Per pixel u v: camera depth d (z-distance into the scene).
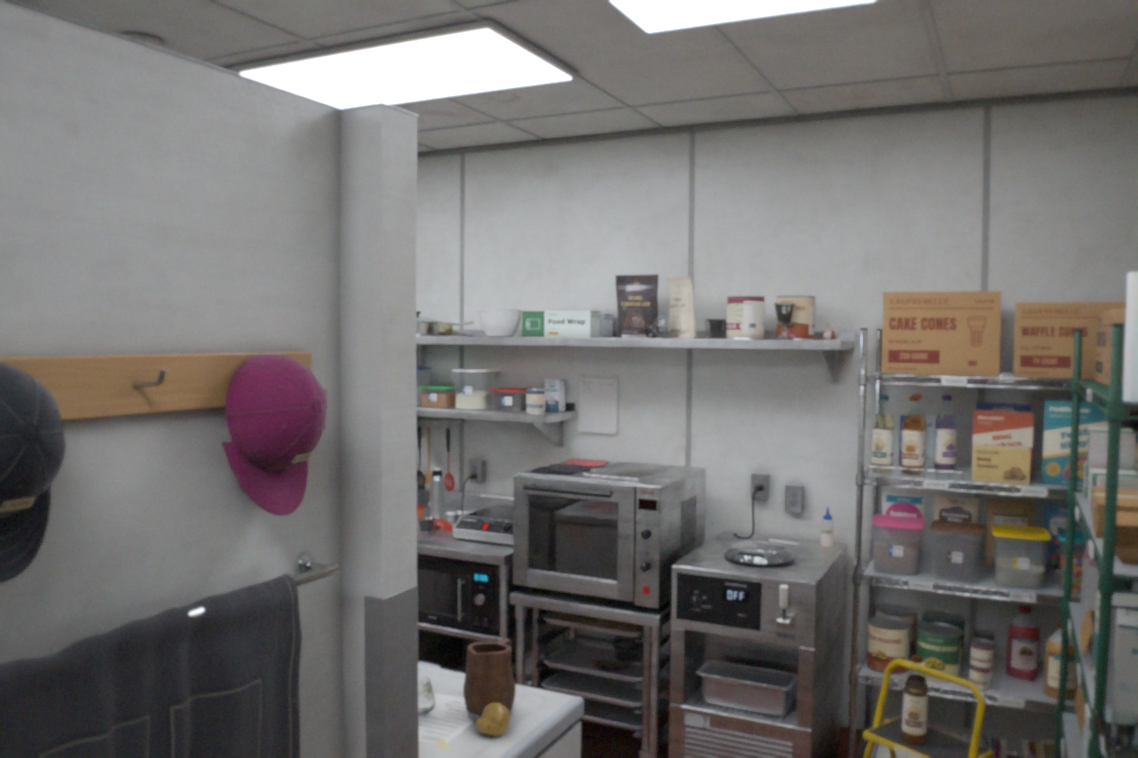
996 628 3.506
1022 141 3.397
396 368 1.566
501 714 2.089
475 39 2.750
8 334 1.034
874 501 3.662
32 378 0.977
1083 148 3.305
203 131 1.282
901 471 3.209
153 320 1.217
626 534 3.457
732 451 3.959
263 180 1.391
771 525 3.895
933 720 3.623
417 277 4.668
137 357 1.178
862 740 3.596
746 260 3.898
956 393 3.541
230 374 1.324
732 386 3.948
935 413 3.580
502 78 3.174
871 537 3.676
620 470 3.679
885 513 3.548
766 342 3.541
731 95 3.469
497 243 4.447
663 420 4.097
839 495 3.761
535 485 3.568
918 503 3.508
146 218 1.201
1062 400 3.080
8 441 0.911
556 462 4.349
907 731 2.899
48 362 1.064
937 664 3.200
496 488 4.506
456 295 4.566
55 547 1.095
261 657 1.302
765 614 3.212
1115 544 1.860
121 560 1.181
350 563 1.576
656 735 3.461
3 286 1.027
